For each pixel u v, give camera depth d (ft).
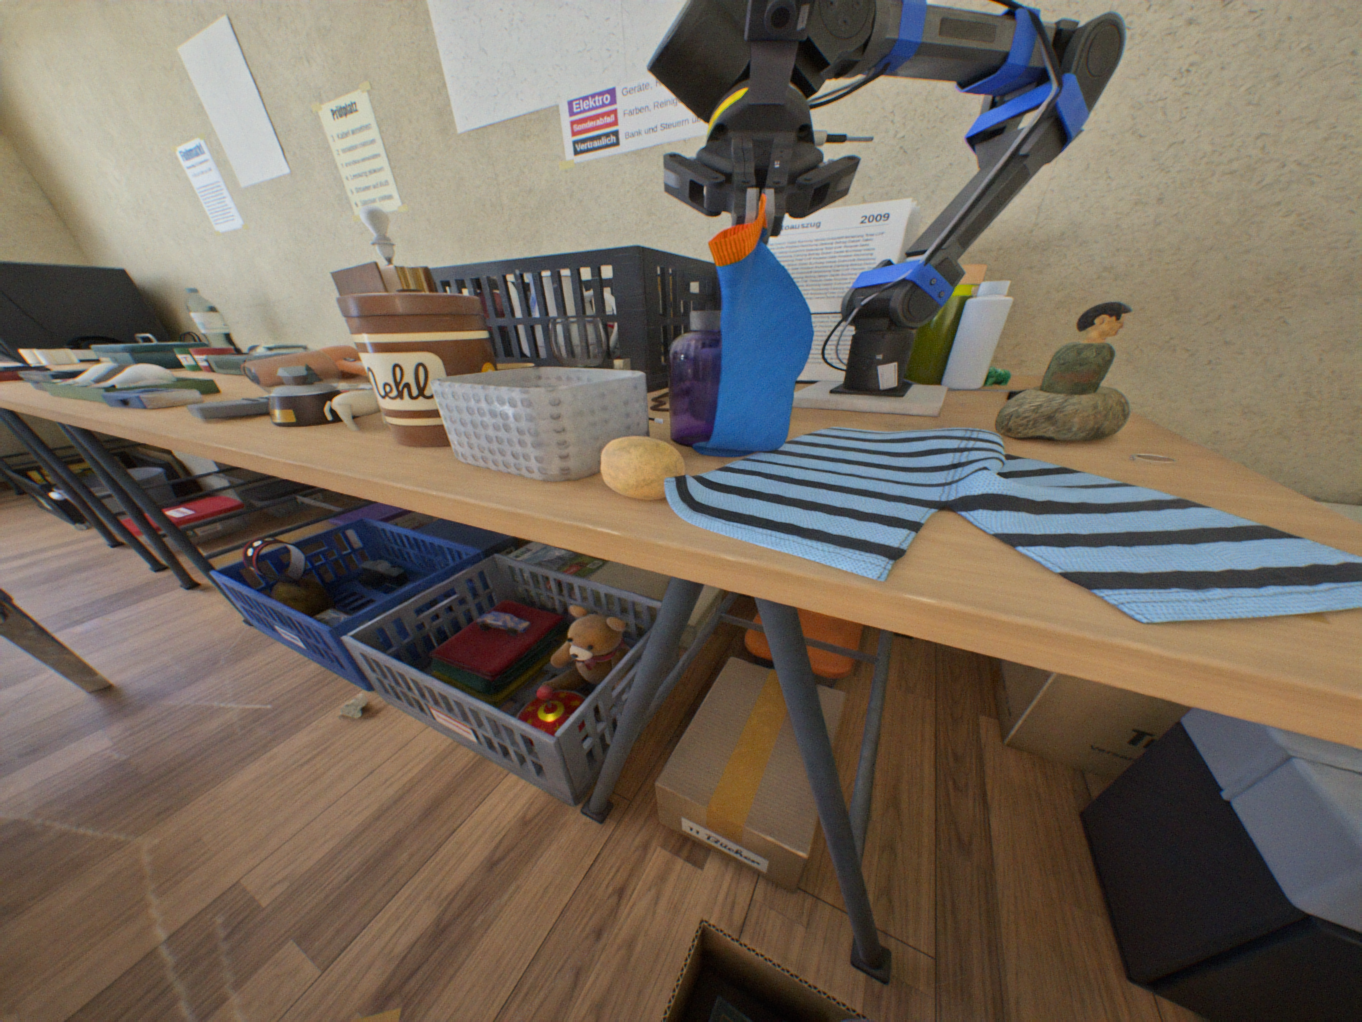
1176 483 0.870
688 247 2.998
